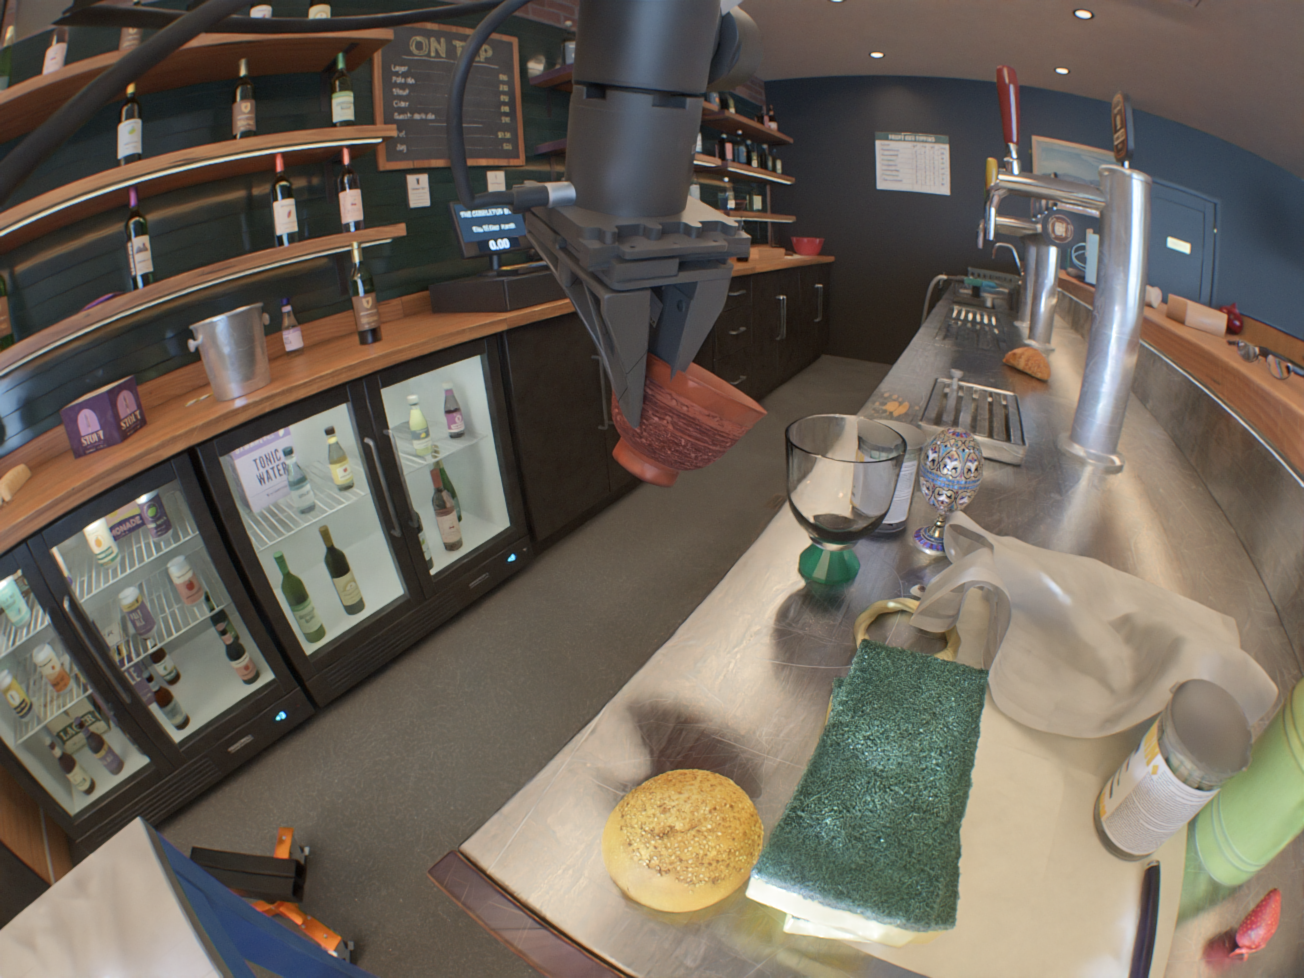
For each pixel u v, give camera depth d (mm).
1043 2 1202
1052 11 1246
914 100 3067
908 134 3239
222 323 893
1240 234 1713
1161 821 120
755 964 156
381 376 1234
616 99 165
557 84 1955
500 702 1353
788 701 293
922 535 423
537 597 1769
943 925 133
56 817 489
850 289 4171
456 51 1551
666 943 169
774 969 152
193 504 879
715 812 199
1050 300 1092
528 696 1373
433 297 1756
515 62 1791
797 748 262
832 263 4161
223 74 888
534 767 1160
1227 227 1787
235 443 945
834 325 4402
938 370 924
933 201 3402
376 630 1374
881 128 3350
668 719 290
